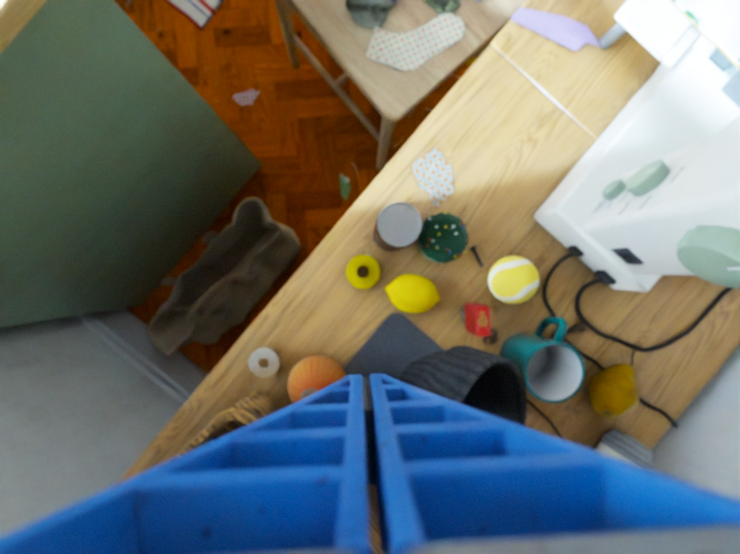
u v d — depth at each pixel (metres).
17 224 0.634
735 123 0.372
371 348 0.575
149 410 0.985
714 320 0.601
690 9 0.506
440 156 0.572
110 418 0.872
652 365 0.599
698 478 0.555
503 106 0.576
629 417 0.599
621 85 0.583
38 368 0.846
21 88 0.490
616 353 0.595
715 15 0.508
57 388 0.837
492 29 0.865
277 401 0.574
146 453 0.568
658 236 0.408
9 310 0.766
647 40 0.506
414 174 0.572
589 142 0.583
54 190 0.648
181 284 1.023
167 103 0.725
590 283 0.565
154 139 0.765
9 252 0.662
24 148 0.551
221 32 1.278
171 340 1.034
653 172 0.408
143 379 1.073
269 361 0.550
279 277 1.312
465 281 0.581
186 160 0.910
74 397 0.850
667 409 0.602
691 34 0.512
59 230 0.724
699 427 0.605
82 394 0.873
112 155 0.702
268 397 0.557
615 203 0.467
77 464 0.723
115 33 0.542
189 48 1.275
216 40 1.278
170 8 1.269
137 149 0.745
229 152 1.054
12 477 0.625
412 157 0.572
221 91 1.284
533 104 0.578
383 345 0.576
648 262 0.464
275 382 0.573
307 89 1.296
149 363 1.129
